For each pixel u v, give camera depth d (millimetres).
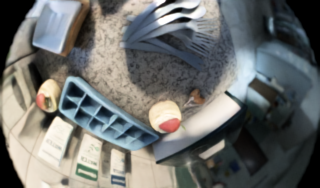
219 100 286
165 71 182
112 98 190
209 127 255
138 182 334
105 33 112
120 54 143
